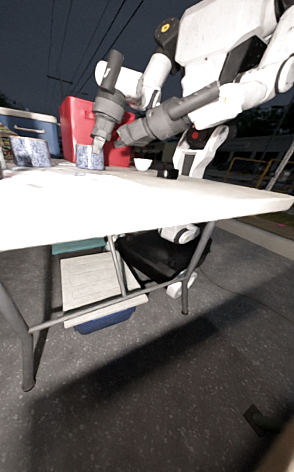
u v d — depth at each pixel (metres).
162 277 0.808
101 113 0.468
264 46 0.512
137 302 0.586
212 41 0.483
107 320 0.616
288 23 0.389
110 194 0.223
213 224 0.481
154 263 0.848
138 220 0.186
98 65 0.424
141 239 1.124
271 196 0.339
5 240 0.133
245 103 0.397
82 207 0.159
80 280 0.658
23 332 0.377
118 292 0.617
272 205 0.324
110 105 0.450
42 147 0.434
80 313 0.447
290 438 0.118
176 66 0.677
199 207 0.223
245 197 0.298
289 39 0.390
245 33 0.442
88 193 0.217
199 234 1.183
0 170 0.252
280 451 0.113
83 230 0.161
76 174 0.387
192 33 0.504
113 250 0.529
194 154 0.746
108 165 0.783
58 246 0.882
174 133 0.401
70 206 0.159
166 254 0.972
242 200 0.271
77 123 0.626
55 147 0.964
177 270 0.790
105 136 0.476
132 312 0.672
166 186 0.339
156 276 0.841
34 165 0.437
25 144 0.408
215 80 0.283
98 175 0.407
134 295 0.522
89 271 0.715
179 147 0.767
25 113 0.825
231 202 0.255
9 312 0.323
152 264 0.846
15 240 0.137
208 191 0.326
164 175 0.463
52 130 0.910
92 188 0.251
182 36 0.524
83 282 0.649
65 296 0.582
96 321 0.583
